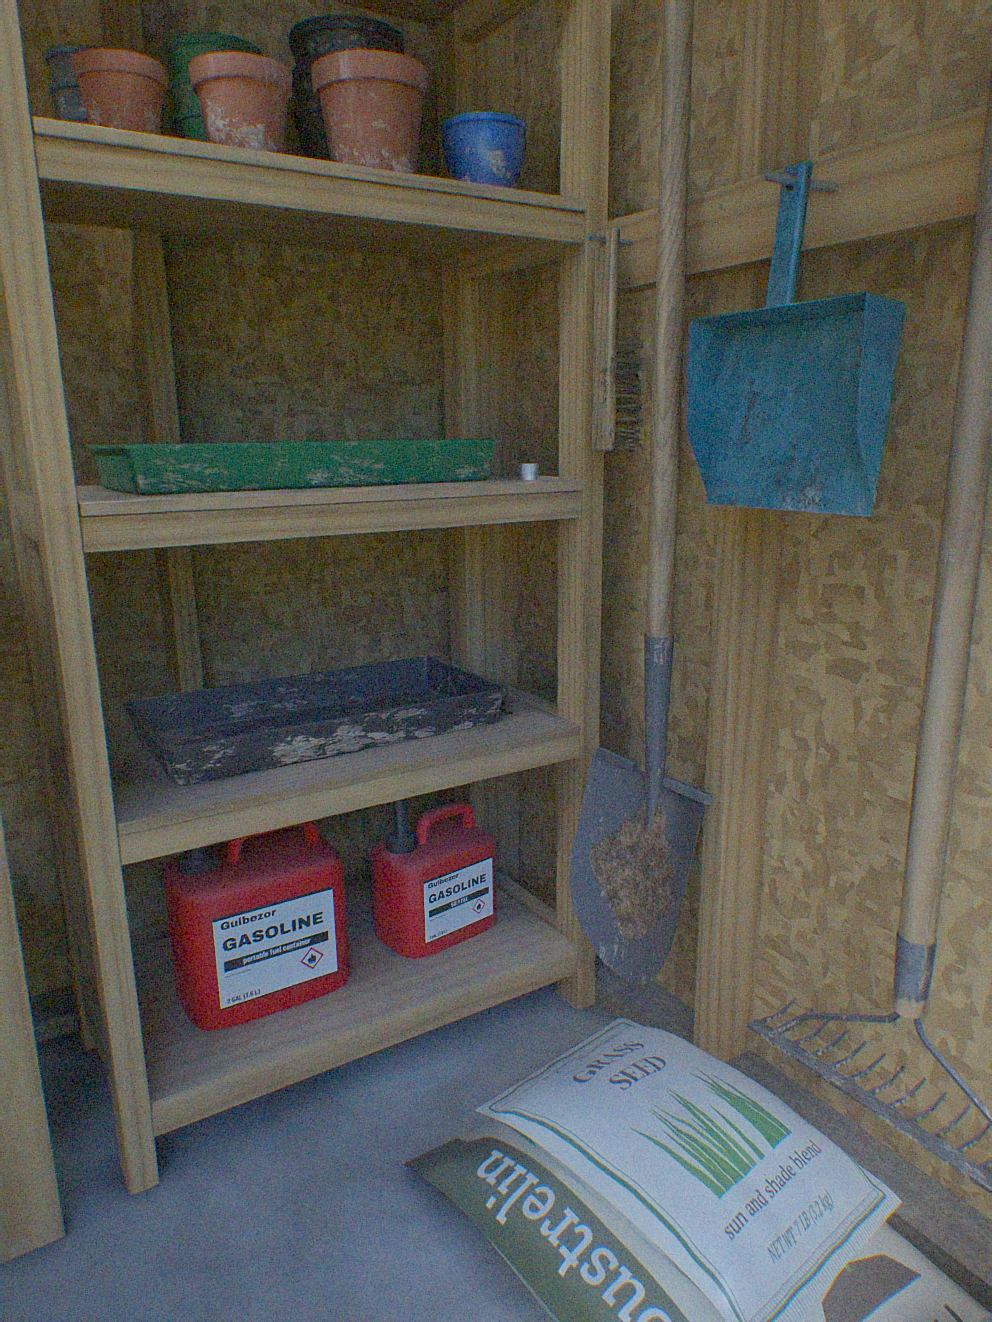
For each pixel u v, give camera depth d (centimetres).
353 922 164.5
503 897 172.7
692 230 113.1
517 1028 154.8
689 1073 110.9
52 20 132.9
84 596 103.7
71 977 152.1
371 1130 132.4
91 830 109.2
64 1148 129.8
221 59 105.0
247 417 158.8
